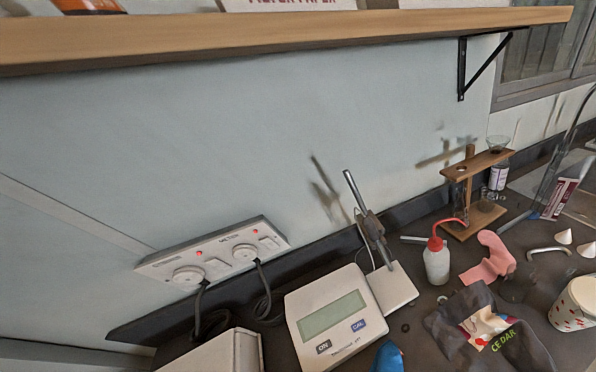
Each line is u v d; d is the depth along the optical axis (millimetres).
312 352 379
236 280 467
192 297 440
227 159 348
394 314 466
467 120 608
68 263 314
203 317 474
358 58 369
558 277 502
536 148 913
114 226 319
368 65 384
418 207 684
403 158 557
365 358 404
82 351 384
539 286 488
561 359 375
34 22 120
